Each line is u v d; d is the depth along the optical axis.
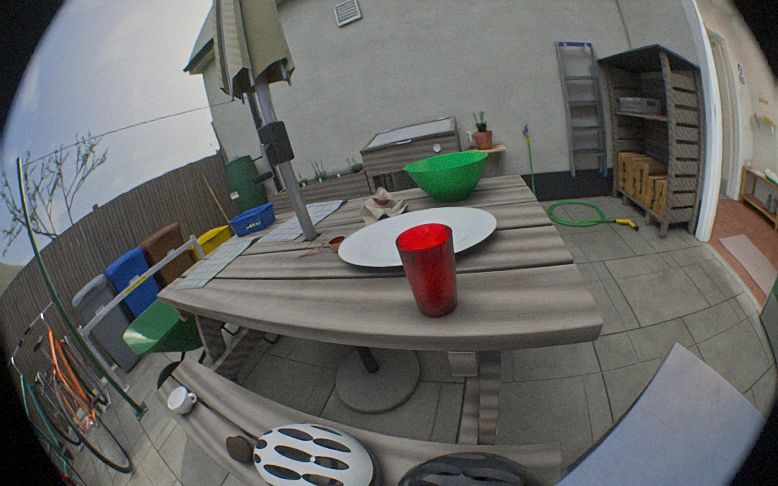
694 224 1.017
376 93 2.237
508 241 0.454
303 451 0.319
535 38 1.570
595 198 2.051
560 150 2.010
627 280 1.060
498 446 0.350
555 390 0.748
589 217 1.778
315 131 2.594
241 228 1.092
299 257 0.632
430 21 1.753
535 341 0.268
